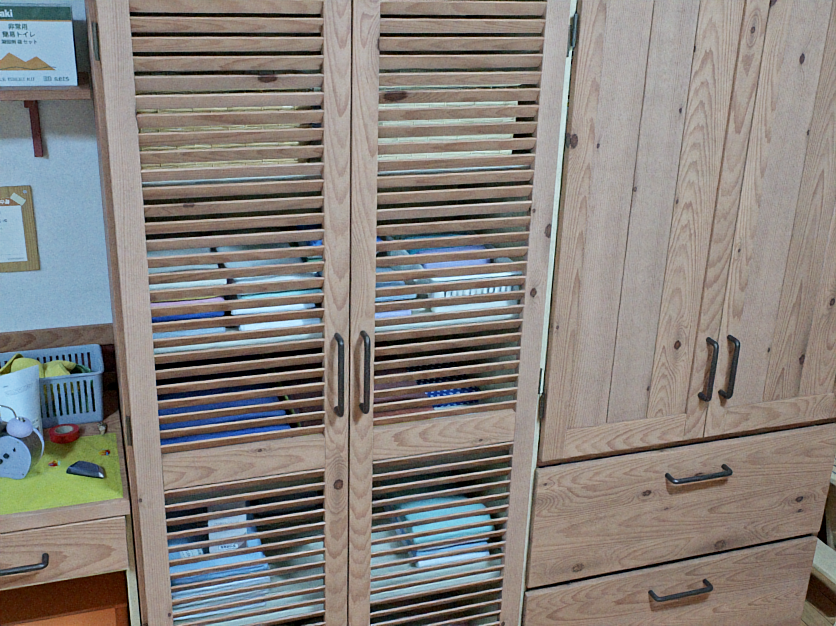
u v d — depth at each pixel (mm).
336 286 1874
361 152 1796
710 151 2052
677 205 2073
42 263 2230
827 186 2187
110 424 2208
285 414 2074
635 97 1949
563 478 2229
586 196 1984
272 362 1892
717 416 2313
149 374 1813
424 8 1749
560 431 2175
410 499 2117
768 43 1997
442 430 2072
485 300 2007
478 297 1989
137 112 1715
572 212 1987
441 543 2184
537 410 2165
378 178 1825
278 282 1833
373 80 1756
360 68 1740
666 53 1937
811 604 2987
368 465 2042
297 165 1765
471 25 1786
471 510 2348
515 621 2333
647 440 2269
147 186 1746
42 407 2153
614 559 2370
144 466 1876
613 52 1899
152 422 1849
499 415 2107
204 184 1778
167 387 1835
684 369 2238
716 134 2042
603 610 2419
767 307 2254
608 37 1884
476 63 1819
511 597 2302
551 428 2164
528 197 1962
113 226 1721
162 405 1851
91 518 1905
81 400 2178
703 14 1933
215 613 2149
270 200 1772
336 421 1979
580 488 2256
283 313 1858
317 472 2010
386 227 1865
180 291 1779
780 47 2010
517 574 2283
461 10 1775
